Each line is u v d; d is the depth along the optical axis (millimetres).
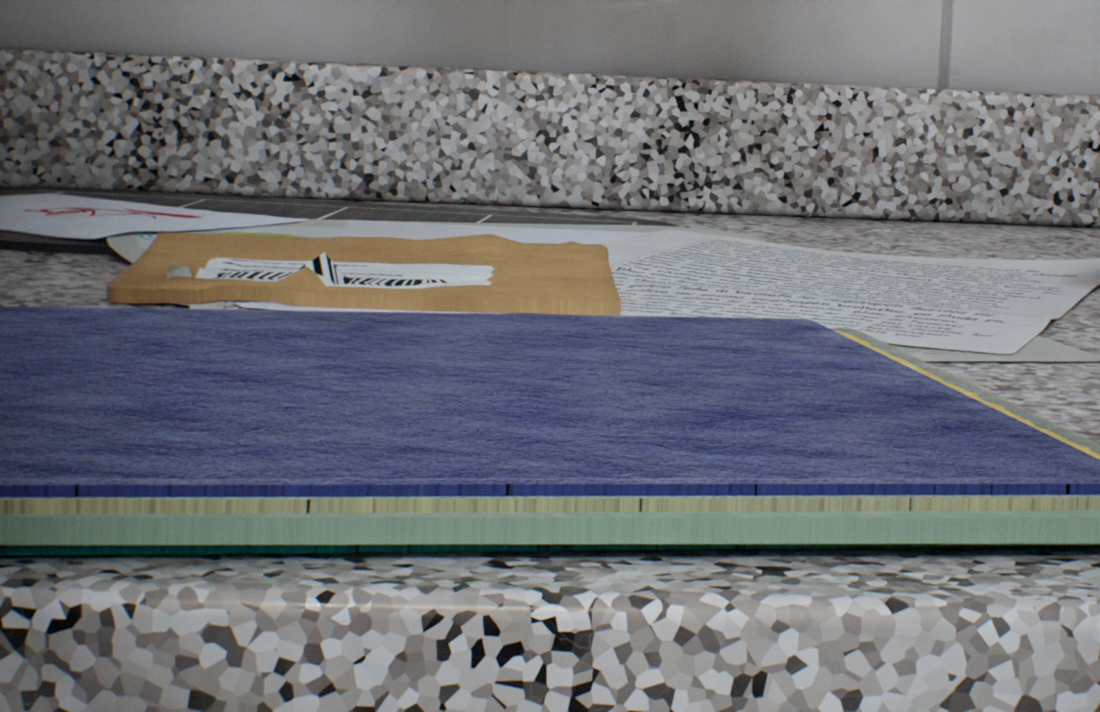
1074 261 826
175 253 717
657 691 367
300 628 360
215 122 944
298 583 365
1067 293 759
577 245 743
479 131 956
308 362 498
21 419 423
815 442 437
